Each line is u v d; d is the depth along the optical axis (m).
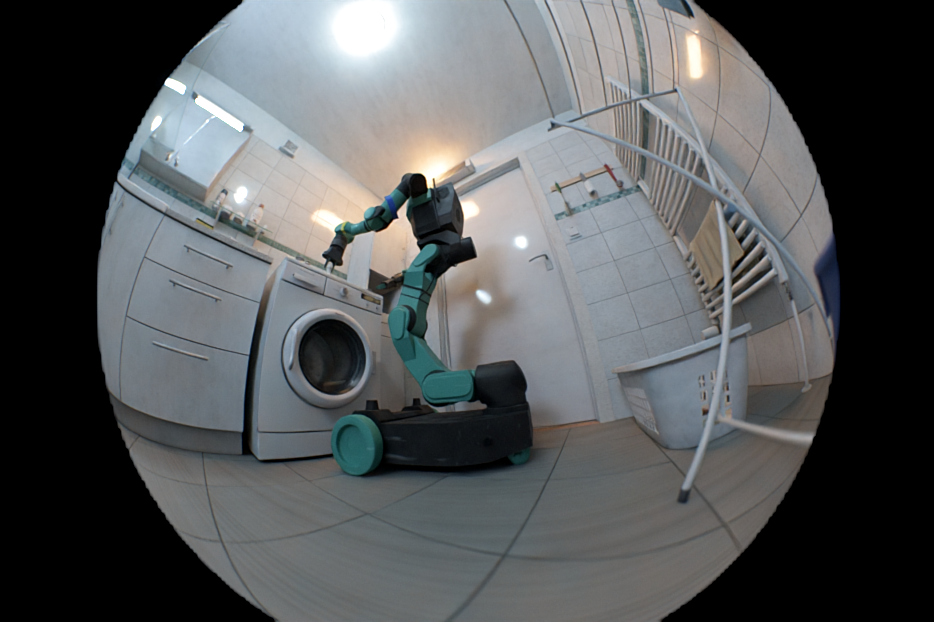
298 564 0.132
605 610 0.062
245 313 0.682
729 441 0.255
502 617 0.090
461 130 1.818
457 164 1.969
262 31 0.517
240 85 0.841
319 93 1.238
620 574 0.107
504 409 0.685
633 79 0.611
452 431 0.594
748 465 0.142
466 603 0.117
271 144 1.263
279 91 1.080
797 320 0.198
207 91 0.596
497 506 0.359
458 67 1.283
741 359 0.311
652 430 0.484
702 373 0.357
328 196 1.756
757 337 0.430
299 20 0.607
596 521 0.234
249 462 0.471
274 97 1.106
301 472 0.509
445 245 1.071
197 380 0.444
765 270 0.354
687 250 0.784
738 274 0.471
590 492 0.334
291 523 0.230
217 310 0.577
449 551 0.223
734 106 0.220
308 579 0.110
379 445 0.593
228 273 0.641
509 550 0.213
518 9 0.844
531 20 0.920
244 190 1.057
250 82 0.873
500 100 1.568
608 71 0.746
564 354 1.192
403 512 0.348
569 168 1.441
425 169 2.178
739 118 0.229
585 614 0.067
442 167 2.182
